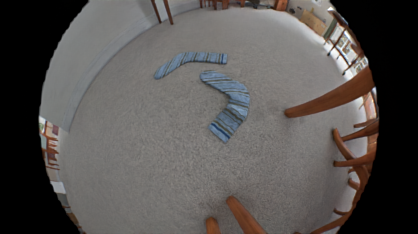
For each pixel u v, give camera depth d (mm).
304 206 204
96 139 328
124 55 503
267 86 359
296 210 207
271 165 279
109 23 268
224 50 425
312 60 431
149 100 363
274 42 461
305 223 160
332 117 303
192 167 291
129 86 397
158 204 254
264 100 342
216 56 402
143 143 317
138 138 322
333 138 269
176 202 258
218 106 342
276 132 308
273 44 452
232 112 306
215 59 396
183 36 488
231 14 616
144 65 430
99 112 373
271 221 211
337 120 294
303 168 260
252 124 320
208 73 373
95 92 429
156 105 355
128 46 545
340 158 227
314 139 286
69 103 307
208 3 686
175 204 256
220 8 701
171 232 215
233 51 422
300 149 283
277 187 254
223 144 307
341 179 178
